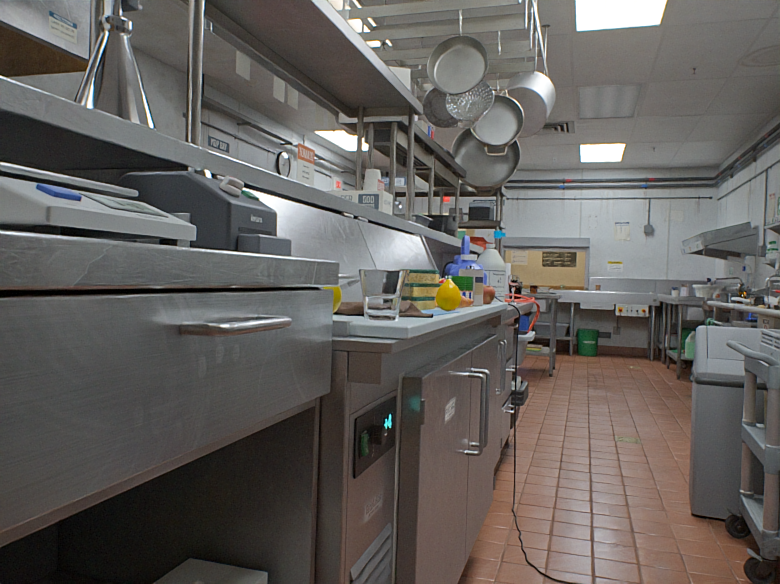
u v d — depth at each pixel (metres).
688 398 5.931
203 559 1.052
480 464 2.099
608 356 9.187
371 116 2.613
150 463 0.585
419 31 3.053
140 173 0.841
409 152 2.524
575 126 6.990
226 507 1.039
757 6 3.886
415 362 1.417
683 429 4.635
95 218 0.515
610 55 4.796
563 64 5.027
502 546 2.486
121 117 0.946
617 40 4.498
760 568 2.211
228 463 1.038
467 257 2.830
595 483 3.310
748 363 2.551
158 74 5.220
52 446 0.475
